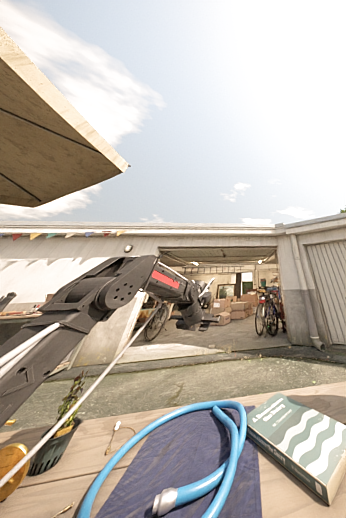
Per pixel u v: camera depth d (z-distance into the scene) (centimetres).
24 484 25.0
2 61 60.4
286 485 23.4
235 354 212.7
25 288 241.4
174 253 364.4
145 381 160.3
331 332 239.7
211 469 25.8
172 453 28.6
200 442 30.4
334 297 262.3
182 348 243.2
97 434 33.2
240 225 340.6
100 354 207.5
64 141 98.6
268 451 27.8
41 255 273.3
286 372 164.9
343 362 181.1
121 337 220.5
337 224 294.0
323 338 228.5
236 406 36.0
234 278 720.8
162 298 41.2
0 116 88.1
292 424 31.6
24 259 266.1
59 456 28.9
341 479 23.7
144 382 158.6
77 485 24.6
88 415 119.2
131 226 307.5
